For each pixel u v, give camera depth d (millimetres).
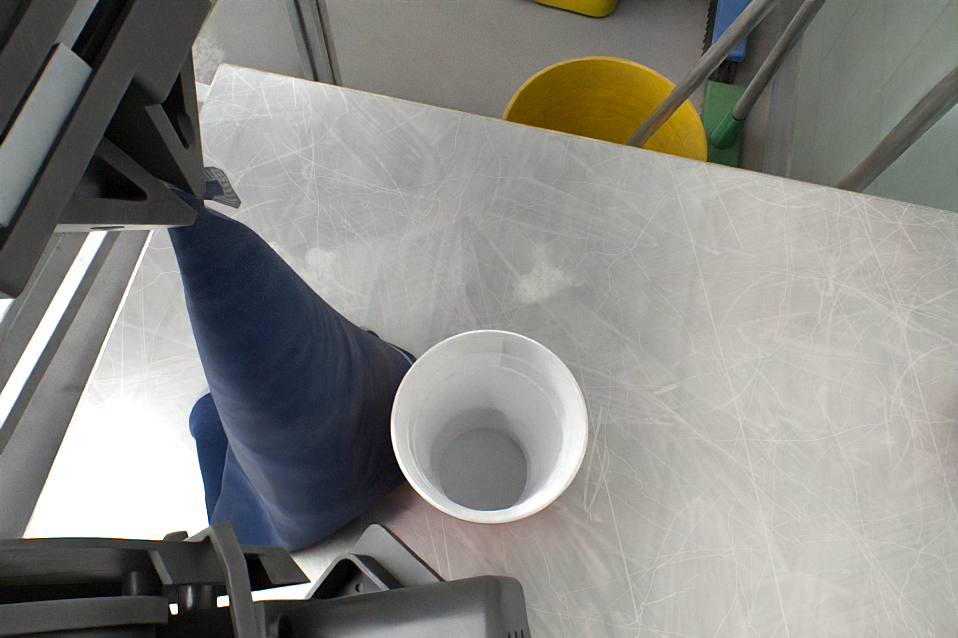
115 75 174
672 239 481
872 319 466
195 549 177
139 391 440
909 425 444
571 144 503
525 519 421
